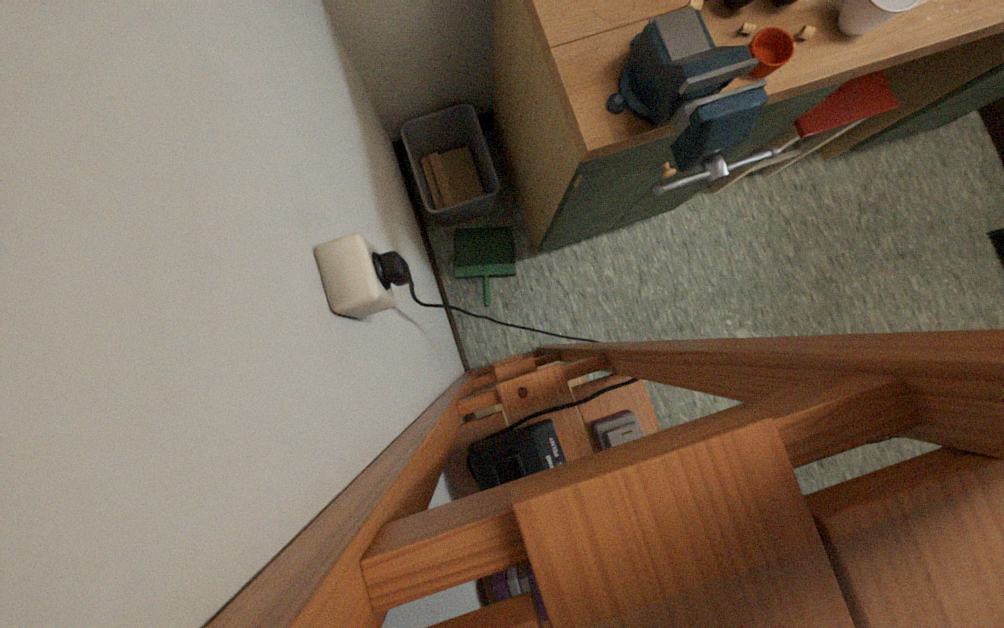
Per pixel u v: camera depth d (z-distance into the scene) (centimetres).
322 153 44.3
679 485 13.6
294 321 24.9
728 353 27.1
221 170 22.1
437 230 147.9
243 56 30.6
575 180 79.0
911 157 151.0
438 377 74.6
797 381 21.6
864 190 149.6
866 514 13.5
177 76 20.8
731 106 48.0
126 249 14.1
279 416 20.0
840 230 148.0
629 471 13.7
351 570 14.4
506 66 102.7
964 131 152.0
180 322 15.5
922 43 62.8
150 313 14.2
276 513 17.4
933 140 151.7
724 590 13.3
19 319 10.1
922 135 151.9
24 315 10.3
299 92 43.0
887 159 150.9
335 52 78.2
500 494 17.2
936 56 109.9
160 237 15.9
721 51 49.4
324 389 26.0
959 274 146.4
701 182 112.6
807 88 64.5
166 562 11.9
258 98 30.9
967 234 147.9
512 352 143.3
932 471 14.2
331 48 74.8
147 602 11.0
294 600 11.9
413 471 25.8
